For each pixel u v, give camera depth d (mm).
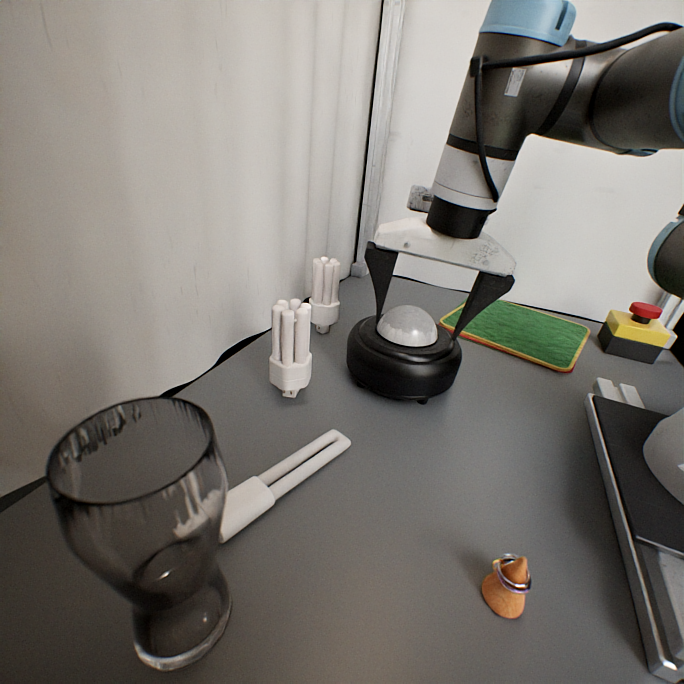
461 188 307
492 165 292
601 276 663
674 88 174
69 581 230
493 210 341
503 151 287
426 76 641
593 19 524
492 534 283
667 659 205
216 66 342
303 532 272
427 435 376
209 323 425
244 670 199
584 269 670
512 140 283
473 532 283
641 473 291
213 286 423
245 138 403
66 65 232
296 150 500
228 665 200
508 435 386
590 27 529
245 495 274
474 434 383
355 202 721
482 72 260
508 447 370
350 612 228
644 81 198
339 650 210
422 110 667
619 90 220
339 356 498
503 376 489
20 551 243
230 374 440
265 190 452
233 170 402
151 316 355
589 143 283
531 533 287
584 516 305
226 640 210
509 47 249
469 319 407
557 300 711
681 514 259
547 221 657
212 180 378
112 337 314
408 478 325
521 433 391
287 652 208
